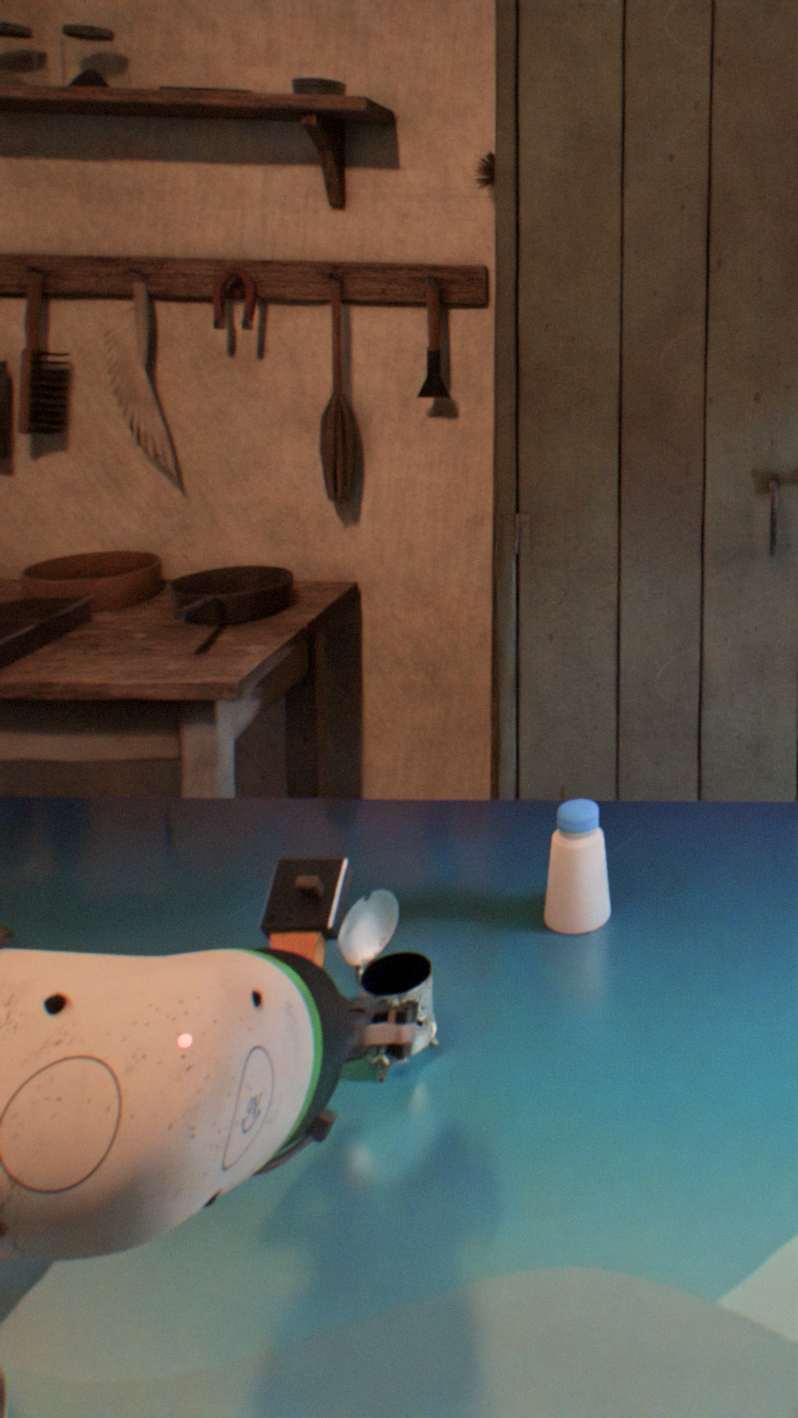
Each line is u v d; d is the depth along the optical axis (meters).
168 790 1.980
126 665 1.492
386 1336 0.612
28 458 1.903
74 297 1.878
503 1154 0.742
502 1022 0.873
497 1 1.410
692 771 1.536
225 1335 0.610
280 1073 0.474
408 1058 0.830
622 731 1.524
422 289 1.893
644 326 1.466
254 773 1.986
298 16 1.852
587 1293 0.641
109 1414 0.567
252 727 1.977
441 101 1.881
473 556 1.968
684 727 1.528
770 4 1.430
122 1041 0.414
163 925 0.991
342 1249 0.666
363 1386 0.584
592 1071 0.822
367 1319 0.622
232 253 1.887
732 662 1.522
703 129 1.443
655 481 1.489
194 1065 0.416
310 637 1.852
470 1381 0.588
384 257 1.903
